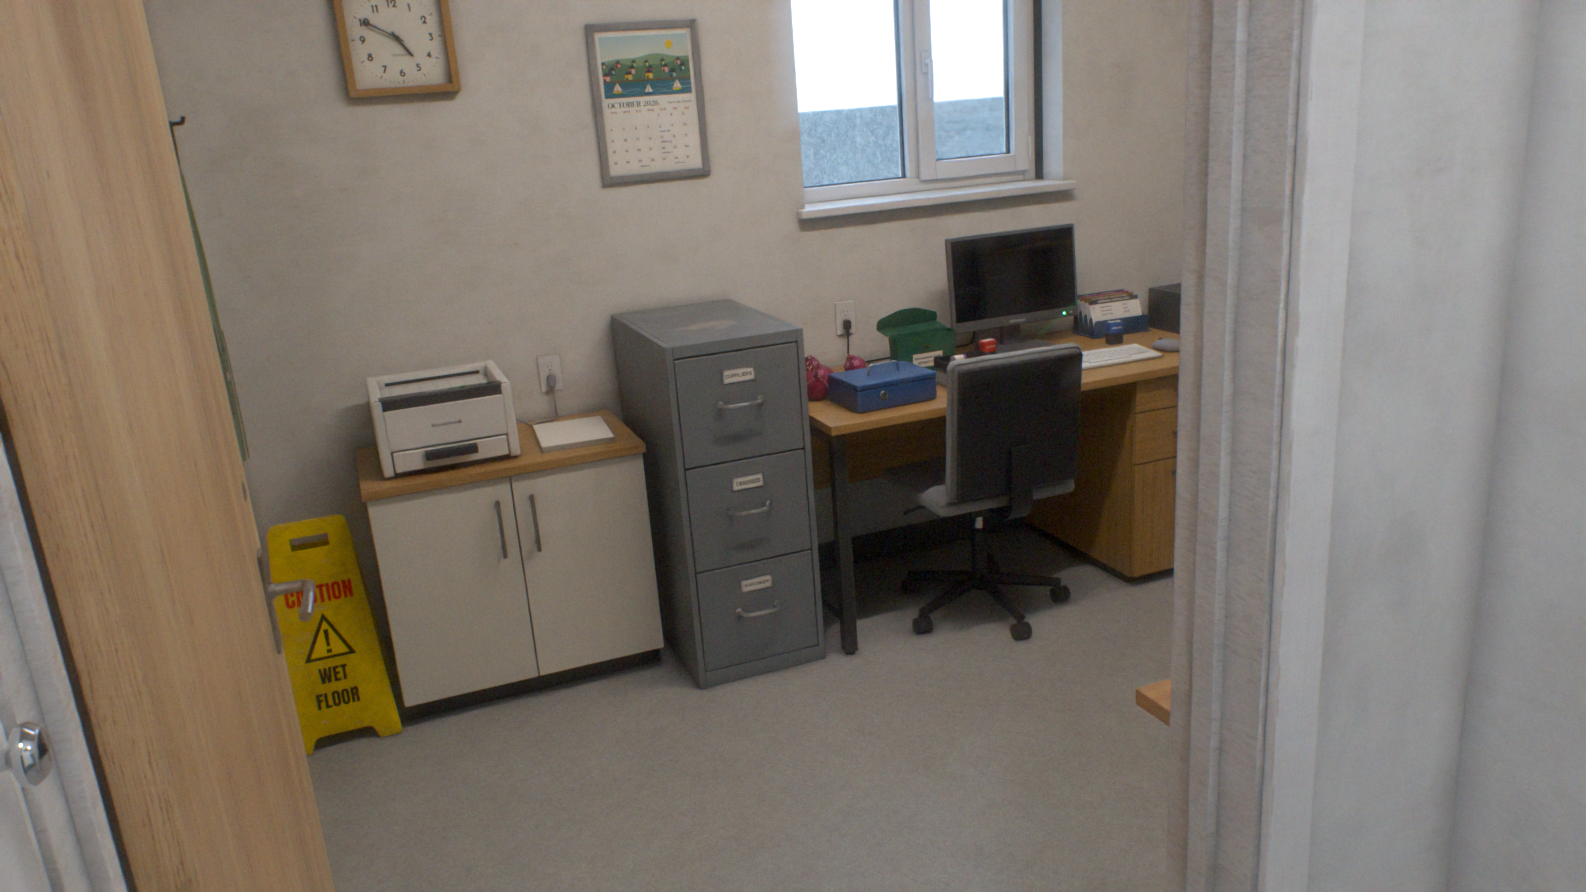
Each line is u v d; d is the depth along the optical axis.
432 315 3.520
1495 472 1.086
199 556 1.140
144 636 0.836
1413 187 0.970
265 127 3.235
